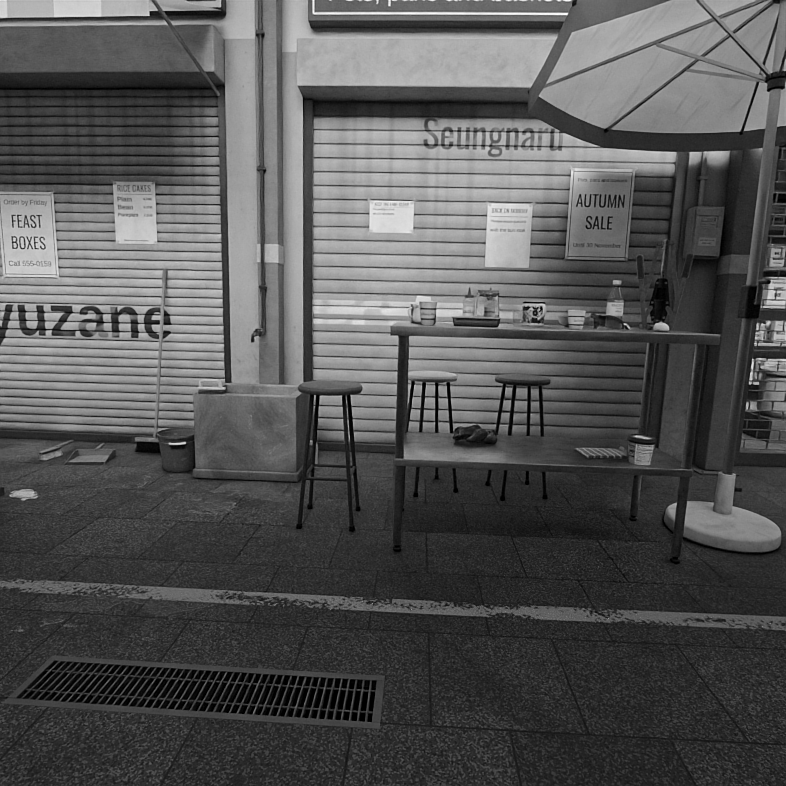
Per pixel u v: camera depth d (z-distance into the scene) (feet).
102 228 12.338
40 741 4.187
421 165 11.772
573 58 7.934
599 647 5.571
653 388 12.275
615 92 9.335
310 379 12.570
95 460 11.553
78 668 5.091
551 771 4.046
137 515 8.693
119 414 13.046
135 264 12.435
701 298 11.758
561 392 12.433
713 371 11.619
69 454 11.991
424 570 7.127
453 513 9.135
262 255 11.474
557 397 12.449
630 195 11.650
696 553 7.817
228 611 6.058
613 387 12.352
